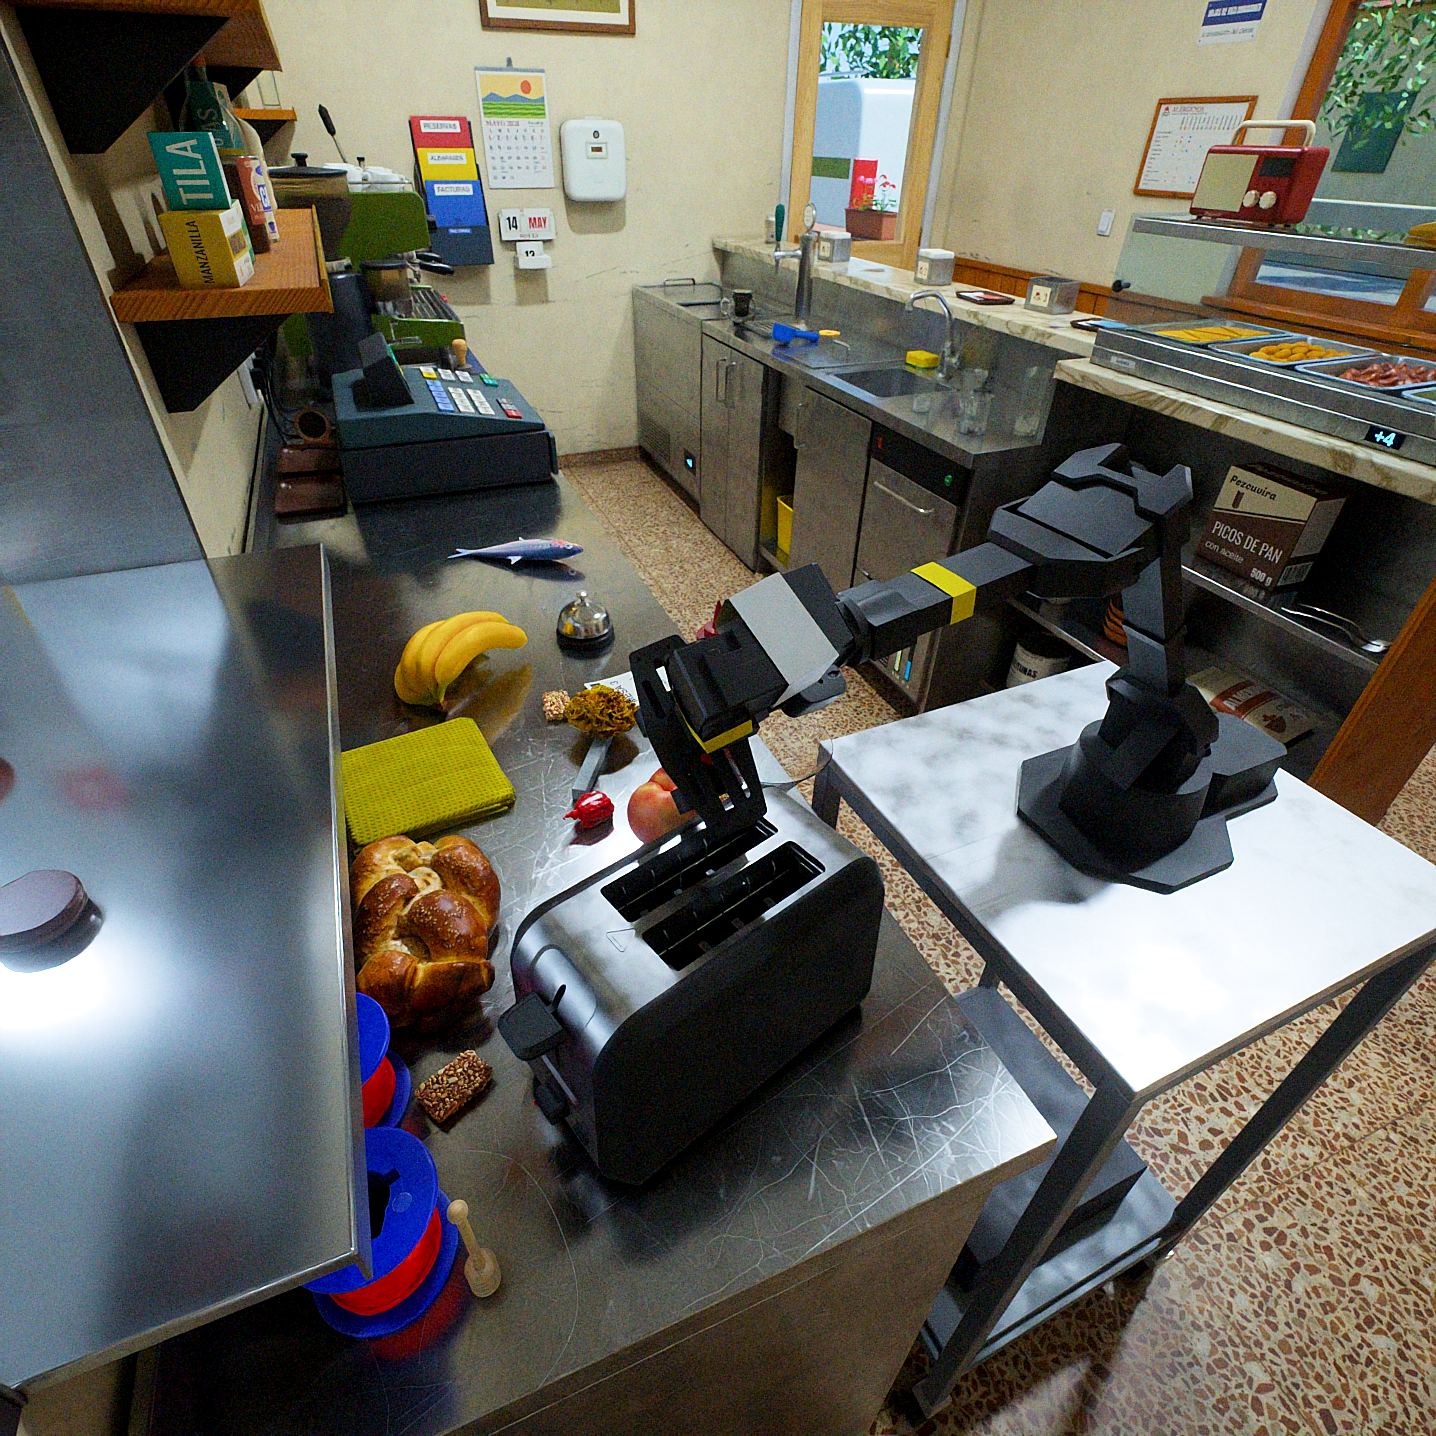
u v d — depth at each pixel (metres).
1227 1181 1.089
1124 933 0.719
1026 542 0.531
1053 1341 1.240
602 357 4.151
